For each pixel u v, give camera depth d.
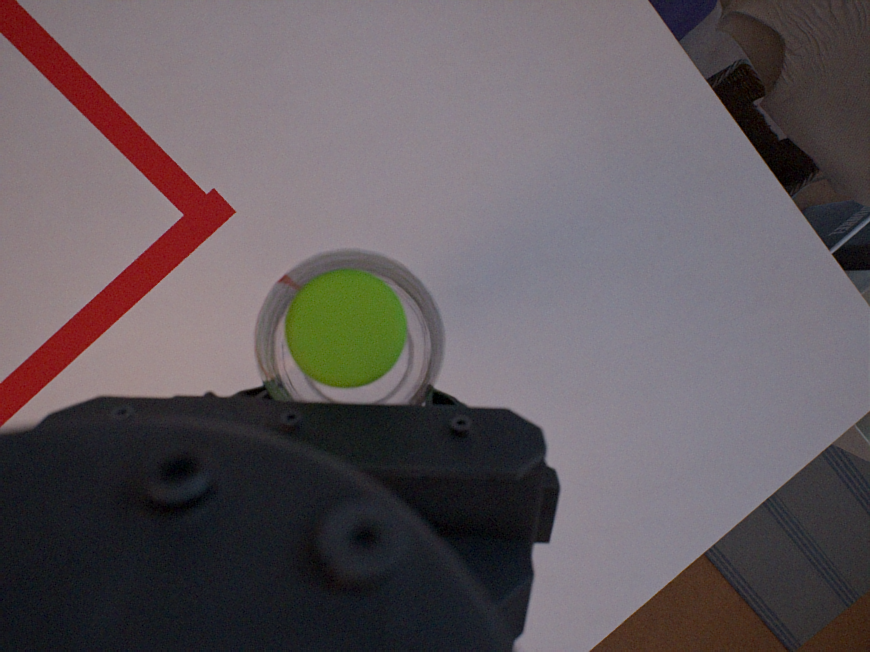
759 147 1.157
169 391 0.411
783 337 0.447
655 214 0.421
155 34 0.371
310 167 0.393
